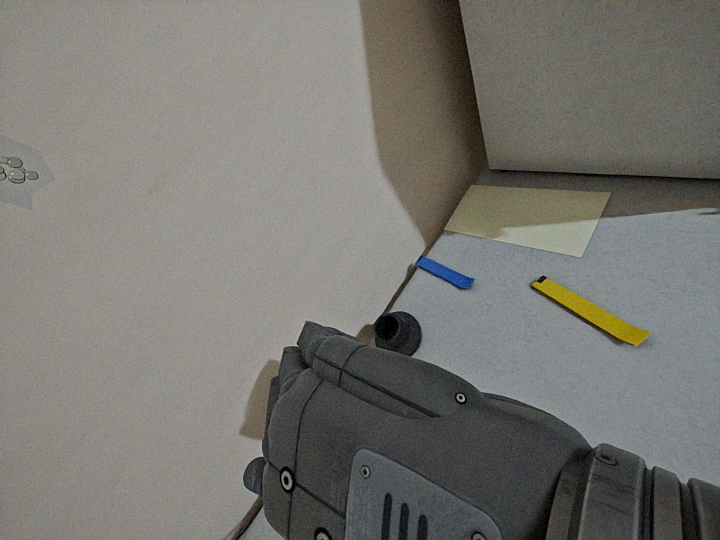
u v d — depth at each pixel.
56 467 0.217
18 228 0.163
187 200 0.217
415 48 0.322
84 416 0.218
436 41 0.341
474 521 0.055
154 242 0.211
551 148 0.361
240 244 0.258
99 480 0.242
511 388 0.286
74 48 0.154
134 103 0.178
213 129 0.213
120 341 0.218
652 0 0.208
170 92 0.188
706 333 0.232
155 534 0.302
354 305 0.407
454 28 0.355
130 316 0.217
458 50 0.375
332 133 0.285
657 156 0.295
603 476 0.051
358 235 0.363
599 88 0.275
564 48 0.265
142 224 0.202
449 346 0.345
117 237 0.195
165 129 0.193
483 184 0.461
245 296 0.280
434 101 0.376
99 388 0.219
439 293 0.394
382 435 0.074
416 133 0.373
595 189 0.351
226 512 0.369
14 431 0.192
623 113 0.281
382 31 0.285
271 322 0.313
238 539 0.354
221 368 0.289
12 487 0.202
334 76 0.265
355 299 0.404
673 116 0.259
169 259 0.222
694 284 0.252
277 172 0.259
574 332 0.282
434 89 0.368
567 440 0.062
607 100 0.279
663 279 0.266
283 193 0.270
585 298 0.293
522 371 0.289
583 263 0.312
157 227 0.209
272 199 0.264
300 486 0.082
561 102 0.307
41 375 0.192
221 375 0.292
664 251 0.278
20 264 0.168
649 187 0.318
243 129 0.227
